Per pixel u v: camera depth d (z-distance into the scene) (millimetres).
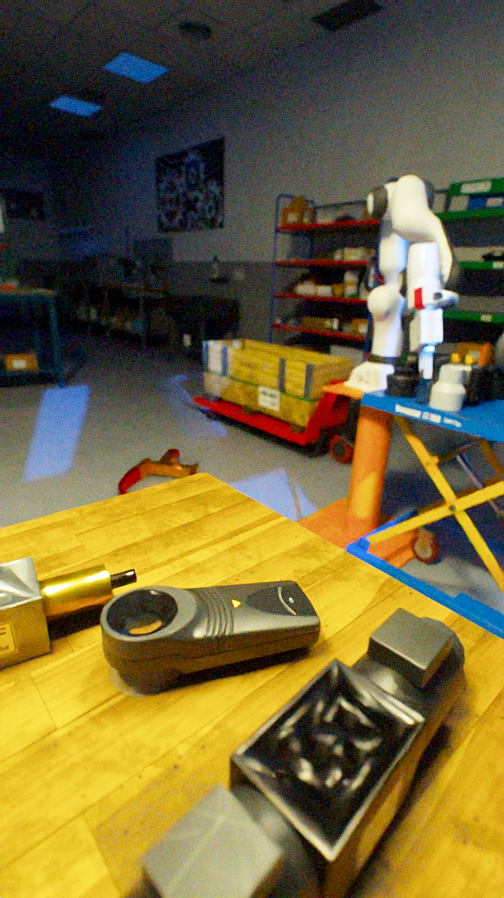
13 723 221
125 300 8276
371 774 158
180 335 7155
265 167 5087
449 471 2873
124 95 5813
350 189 4351
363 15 3850
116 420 3559
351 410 2822
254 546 378
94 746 212
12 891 161
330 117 4342
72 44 4570
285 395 2982
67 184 9010
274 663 263
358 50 3992
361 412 1847
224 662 246
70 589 272
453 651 221
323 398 2828
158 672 254
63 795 192
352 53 4039
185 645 233
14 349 6500
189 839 128
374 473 1888
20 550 358
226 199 5678
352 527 2011
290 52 4516
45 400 4015
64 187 9172
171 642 229
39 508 2186
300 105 4564
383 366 1735
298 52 4448
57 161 9150
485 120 3384
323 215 4647
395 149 3939
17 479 2477
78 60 4910
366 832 153
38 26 4262
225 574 341
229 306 5645
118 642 225
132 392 4433
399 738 171
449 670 213
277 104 4774
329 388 1794
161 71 5063
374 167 4120
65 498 2295
